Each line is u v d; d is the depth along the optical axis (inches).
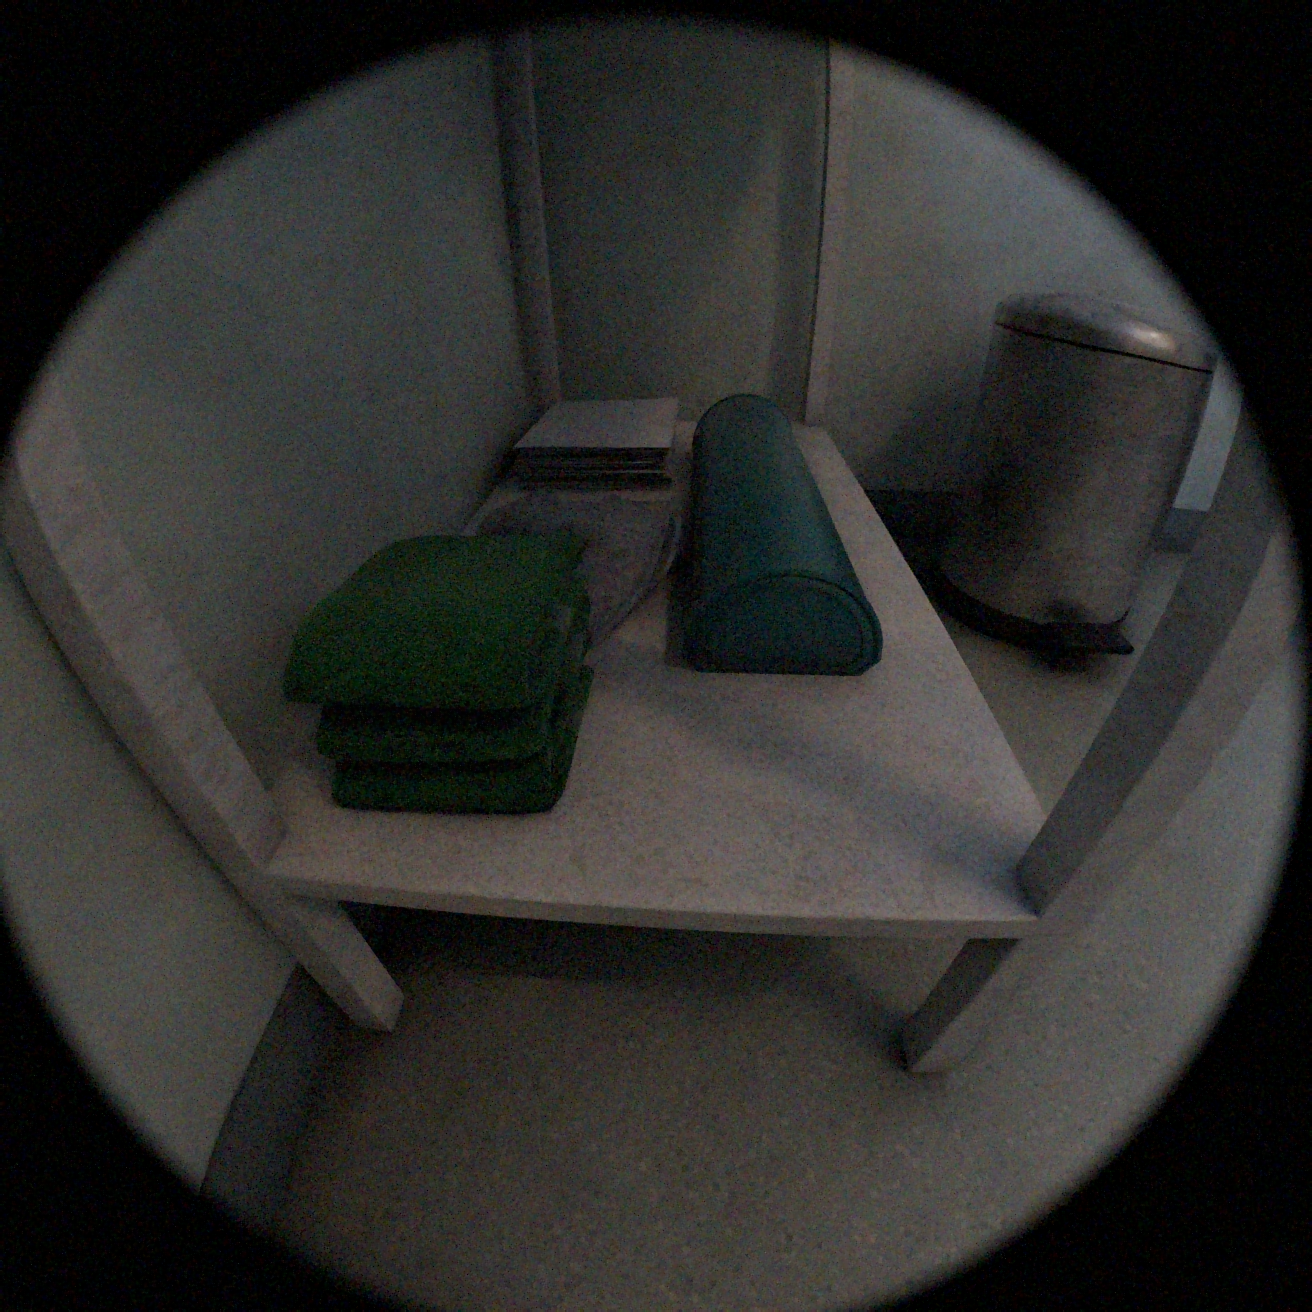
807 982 16.19
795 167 26.74
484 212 24.20
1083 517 23.76
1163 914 16.66
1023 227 26.82
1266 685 25.05
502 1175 12.67
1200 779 6.92
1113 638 25.18
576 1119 13.66
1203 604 5.93
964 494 28.48
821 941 17.14
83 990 7.94
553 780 11.76
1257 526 5.00
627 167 27.47
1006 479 25.45
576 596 12.22
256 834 10.34
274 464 12.79
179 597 10.34
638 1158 12.93
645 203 28.49
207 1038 10.73
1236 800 19.81
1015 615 27.74
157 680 8.12
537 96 25.52
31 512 5.98
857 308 30.66
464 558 12.24
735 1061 14.63
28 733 7.36
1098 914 16.98
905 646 15.36
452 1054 14.95
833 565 13.65
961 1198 11.58
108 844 8.80
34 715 7.47
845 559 14.80
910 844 10.52
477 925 18.00
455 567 11.94
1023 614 27.49
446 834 11.14
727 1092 14.04
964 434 34.18
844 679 14.37
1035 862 9.37
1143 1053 13.44
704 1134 13.29
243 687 12.18
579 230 29.55
